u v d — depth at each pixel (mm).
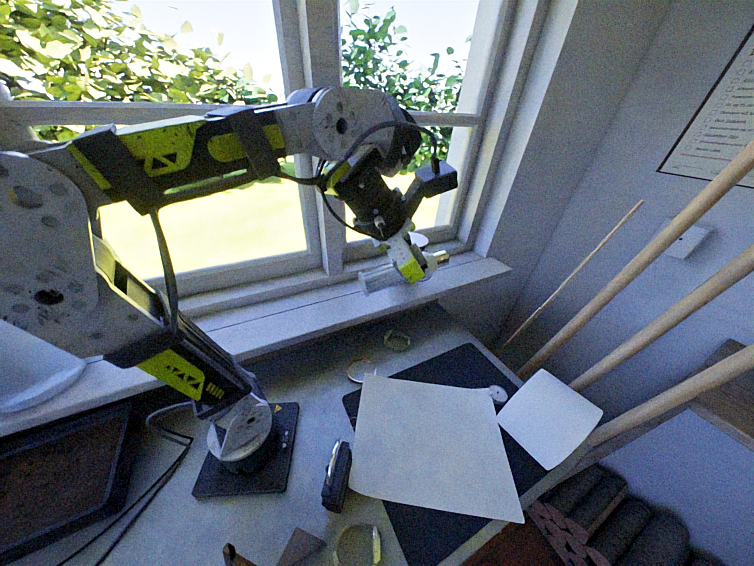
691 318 645
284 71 417
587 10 472
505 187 680
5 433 354
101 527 337
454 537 340
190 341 222
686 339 662
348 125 215
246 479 377
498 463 415
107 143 133
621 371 817
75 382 405
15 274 137
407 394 513
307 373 550
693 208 403
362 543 335
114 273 193
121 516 345
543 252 957
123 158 139
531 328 1084
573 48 507
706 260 599
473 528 348
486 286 916
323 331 533
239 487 368
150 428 363
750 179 515
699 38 529
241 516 353
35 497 332
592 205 781
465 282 683
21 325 153
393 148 255
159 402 485
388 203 293
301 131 199
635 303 743
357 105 212
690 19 533
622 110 667
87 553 316
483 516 359
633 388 798
